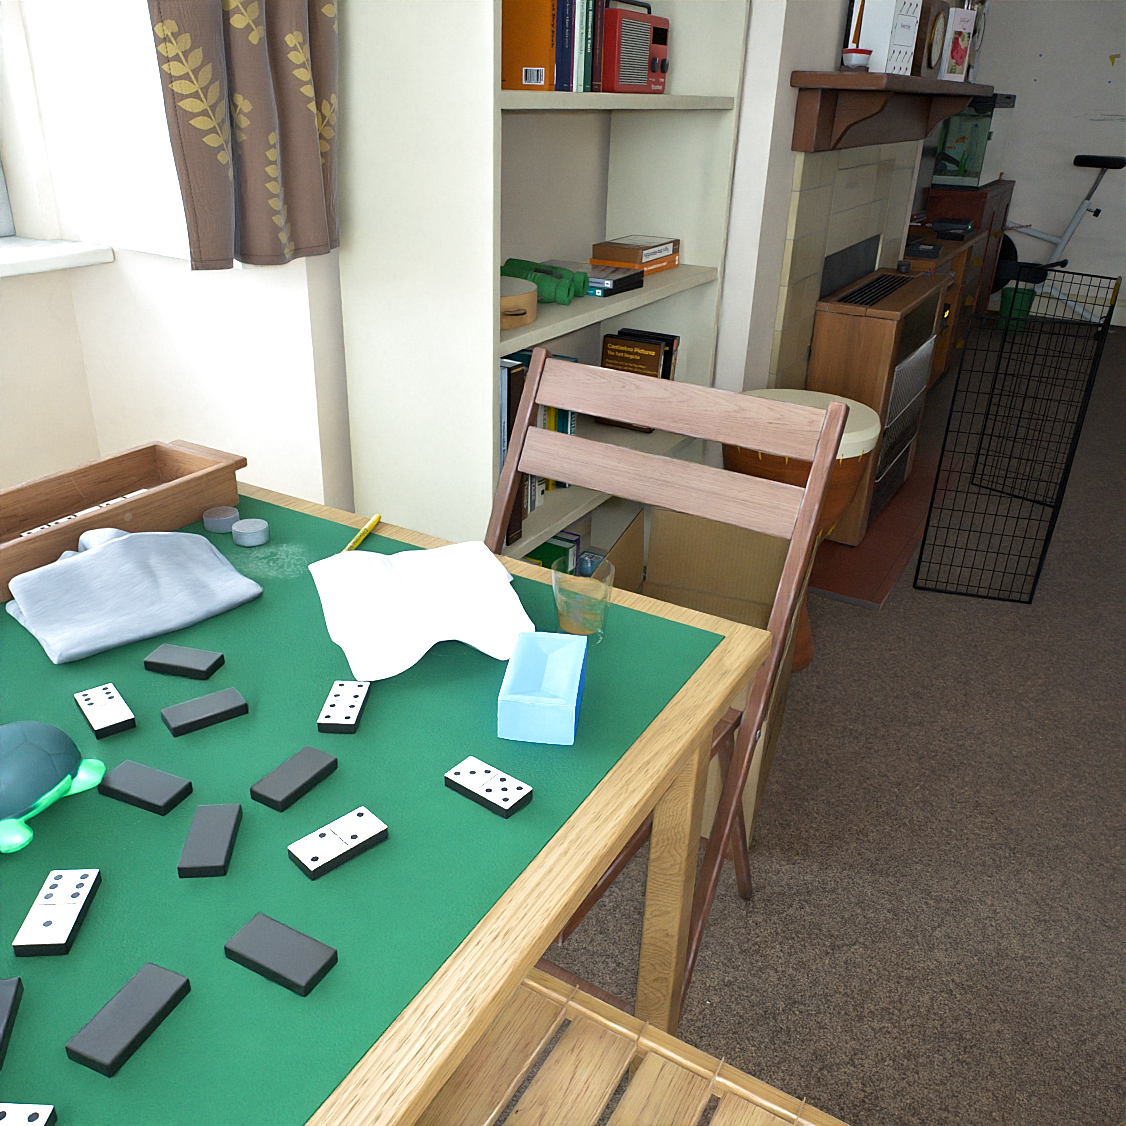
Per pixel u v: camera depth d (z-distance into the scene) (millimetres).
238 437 1617
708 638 767
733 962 1383
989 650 2193
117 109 1354
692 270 1985
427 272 1365
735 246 2048
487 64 1209
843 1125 667
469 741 637
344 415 1563
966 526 2829
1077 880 1550
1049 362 4658
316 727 646
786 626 1090
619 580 1705
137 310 1630
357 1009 451
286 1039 435
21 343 1643
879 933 1440
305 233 1299
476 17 1194
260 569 851
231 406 1599
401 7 1239
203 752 619
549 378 1252
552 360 1252
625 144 2031
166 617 744
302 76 1209
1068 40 5158
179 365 1626
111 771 585
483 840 554
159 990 446
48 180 1616
